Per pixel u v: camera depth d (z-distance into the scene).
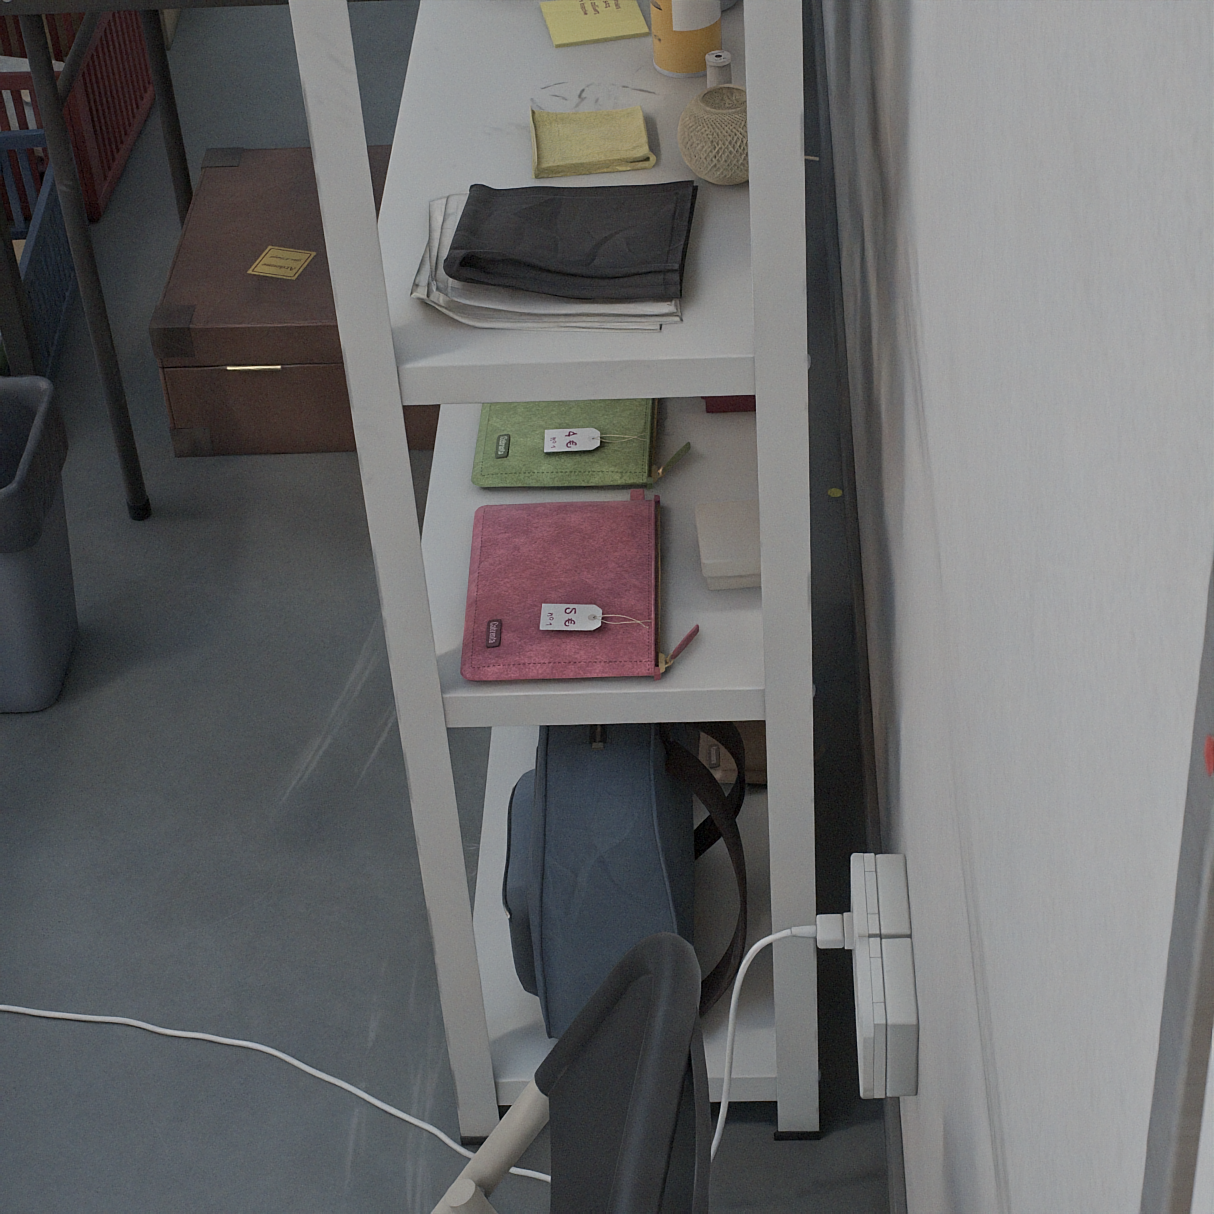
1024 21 0.894
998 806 1.087
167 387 2.939
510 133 1.926
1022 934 0.995
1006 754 1.043
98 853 2.496
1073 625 0.798
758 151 1.583
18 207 3.343
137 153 3.564
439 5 2.097
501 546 1.978
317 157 1.593
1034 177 0.876
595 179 1.867
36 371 2.971
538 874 2.050
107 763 2.596
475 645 1.893
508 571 1.953
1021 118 0.914
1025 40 0.893
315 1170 2.184
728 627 1.919
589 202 1.816
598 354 1.692
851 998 2.302
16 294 2.903
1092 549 0.745
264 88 3.692
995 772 1.097
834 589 2.748
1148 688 0.641
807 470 1.736
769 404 1.703
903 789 1.903
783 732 1.888
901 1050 1.787
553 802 2.013
